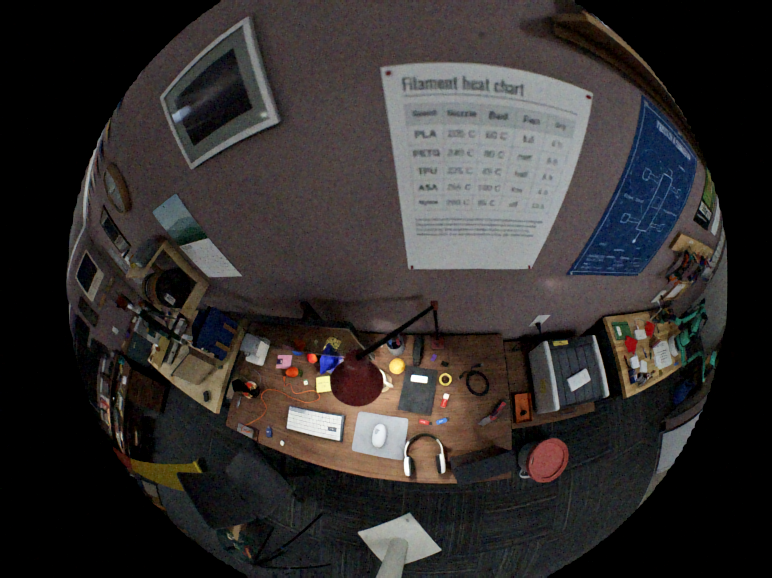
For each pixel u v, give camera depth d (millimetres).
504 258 555
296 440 734
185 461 943
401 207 459
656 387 864
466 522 778
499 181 375
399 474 627
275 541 607
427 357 941
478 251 544
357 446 713
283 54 186
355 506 942
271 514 813
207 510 314
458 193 414
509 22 121
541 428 1123
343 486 1051
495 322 889
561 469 728
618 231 392
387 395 851
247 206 467
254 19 99
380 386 453
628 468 527
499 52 175
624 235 395
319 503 946
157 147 254
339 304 862
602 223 391
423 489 1007
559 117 235
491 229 479
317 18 138
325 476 1101
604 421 961
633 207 317
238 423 770
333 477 1097
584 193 345
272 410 826
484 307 786
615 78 109
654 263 438
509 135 292
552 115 237
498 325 913
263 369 971
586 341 759
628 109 145
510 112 257
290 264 666
